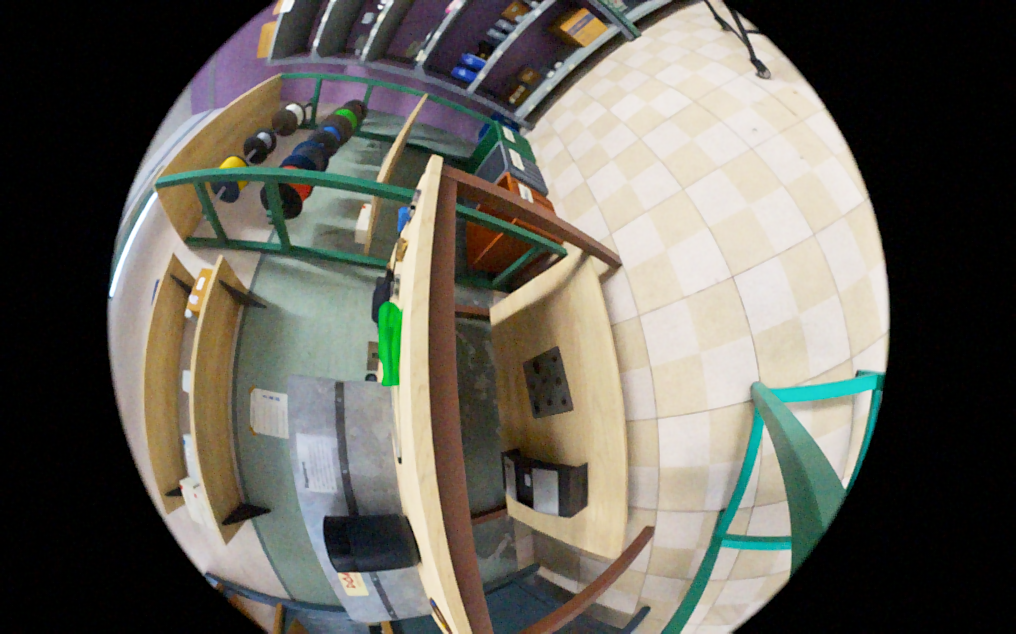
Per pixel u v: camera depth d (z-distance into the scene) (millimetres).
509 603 390
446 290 258
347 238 764
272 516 268
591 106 717
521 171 857
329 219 730
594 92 687
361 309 730
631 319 602
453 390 224
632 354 587
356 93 855
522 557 672
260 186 523
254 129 370
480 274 1099
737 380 314
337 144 597
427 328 218
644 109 492
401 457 219
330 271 692
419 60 597
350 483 220
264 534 201
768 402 137
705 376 392
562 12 399
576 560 521
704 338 408
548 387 648
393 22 340
